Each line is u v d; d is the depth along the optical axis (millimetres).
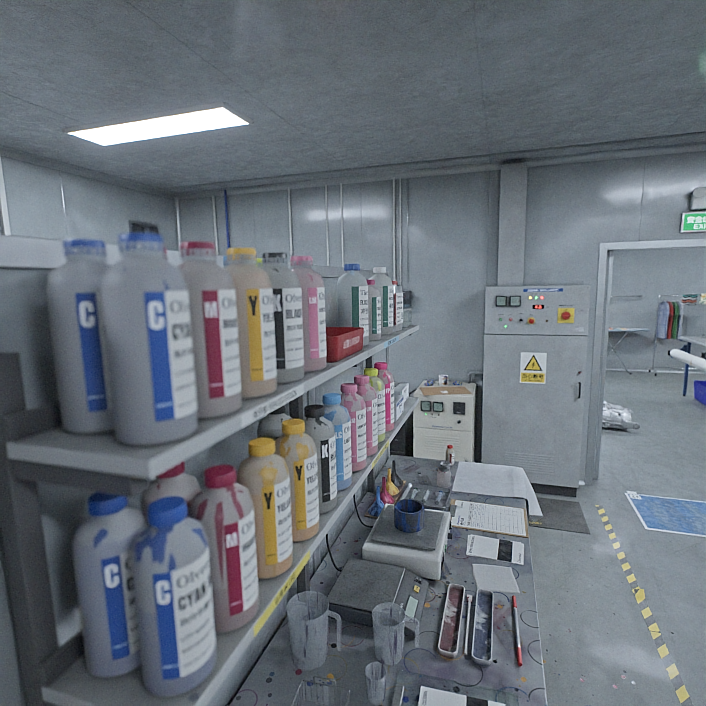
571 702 1937
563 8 1680
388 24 1762
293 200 4481
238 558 621
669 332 8316
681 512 3492
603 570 2817
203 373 565
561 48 1967
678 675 2060
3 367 501
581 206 3703
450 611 1288
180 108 2546
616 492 3851
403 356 4370
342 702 1016
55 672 561
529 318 3642
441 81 2267
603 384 3964
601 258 3711
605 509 3568
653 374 8636
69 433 531
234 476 635
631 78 2272
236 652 604
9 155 3244
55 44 1861
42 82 2198
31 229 3414
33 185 3418
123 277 454
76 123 2745
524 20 1752
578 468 3700
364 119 2767
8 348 553
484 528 1716
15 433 506
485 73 2189
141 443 492
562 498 3762
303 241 4514
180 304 484
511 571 1465
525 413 3766
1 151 3186
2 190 3176
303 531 849
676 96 2506
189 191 4726
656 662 2132
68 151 3294
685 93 2468
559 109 2664
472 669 1096
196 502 653
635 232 3612
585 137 3191
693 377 8307
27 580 534
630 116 2798
